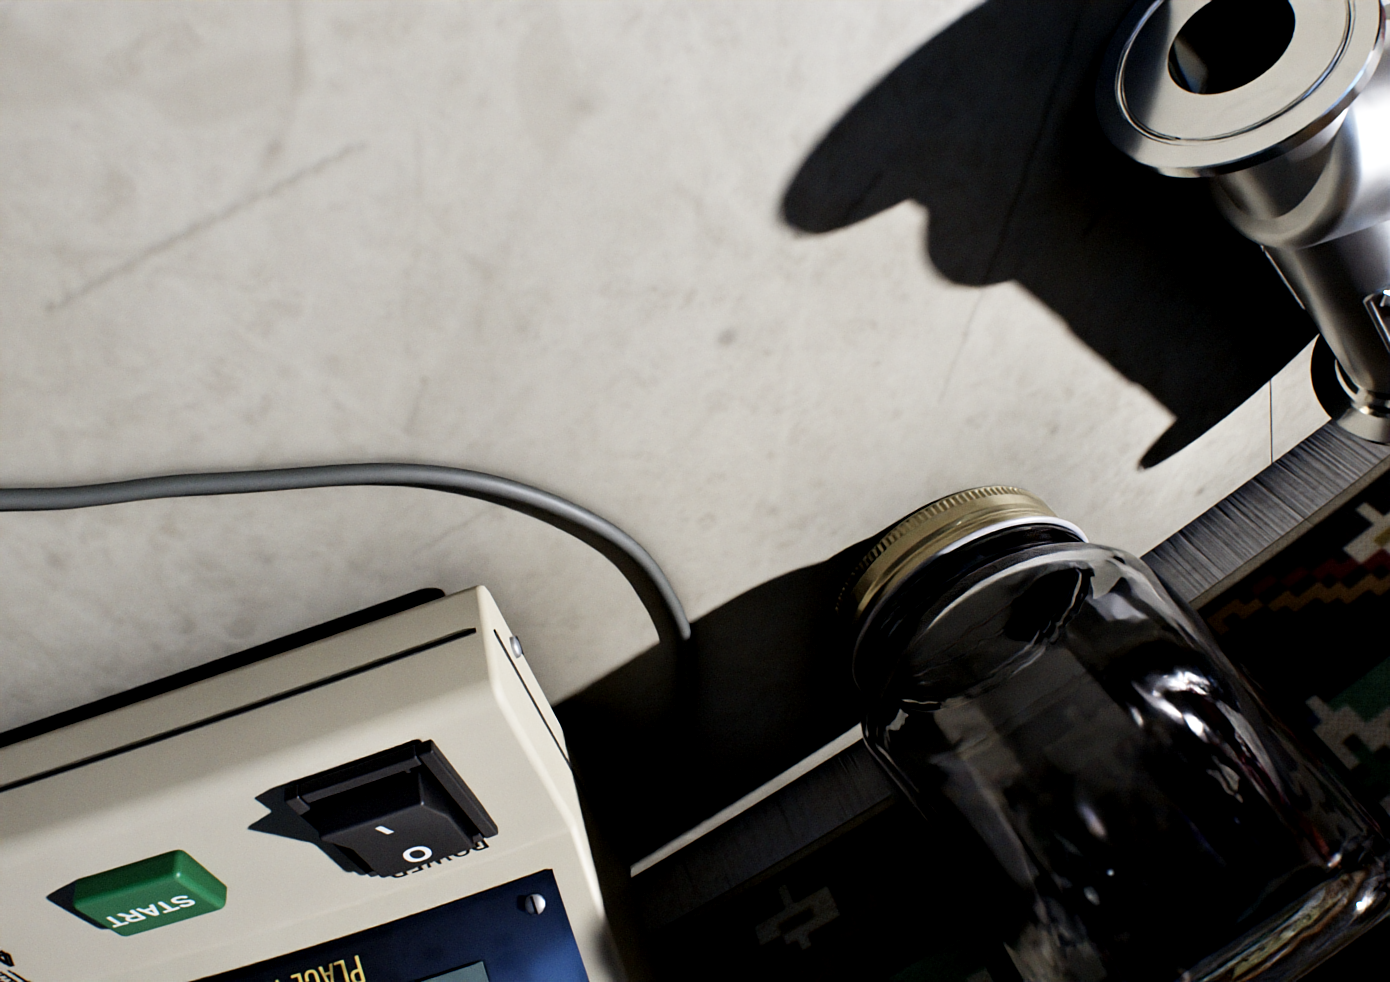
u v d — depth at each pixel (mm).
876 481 196
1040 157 153
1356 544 225
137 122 106
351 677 155
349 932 168
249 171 115
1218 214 175
